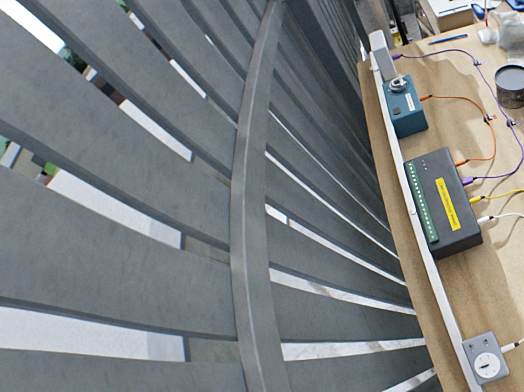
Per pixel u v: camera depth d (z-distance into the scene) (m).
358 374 0.501
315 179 0.656
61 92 0.084
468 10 0.967
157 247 0.186
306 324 0.414
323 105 0.867
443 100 0.819
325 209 0.661
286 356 1.252
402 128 0.737
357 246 0.789
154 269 0.175
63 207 0.087
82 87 0.106
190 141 0.269
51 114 0.077
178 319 0.185
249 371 0.242
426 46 0.923
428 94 0.831
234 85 0.391
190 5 0.274
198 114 0.290
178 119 0.248
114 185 0.144
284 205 0.480
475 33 0.941
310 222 0.563
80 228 0.101
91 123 0.118
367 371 0.542
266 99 0.453
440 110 0.805
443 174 0.638
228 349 1.094
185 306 0.200
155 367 0.136
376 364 0.597
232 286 0.281
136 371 0.116
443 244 0.578
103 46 0.124
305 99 0.723
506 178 0.715
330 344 1.286
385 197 0.705
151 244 0.179
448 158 0.654
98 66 0.124
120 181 0.151
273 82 0.547
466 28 0.955
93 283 0.103
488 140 0.759
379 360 0.621
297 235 0.493
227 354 1.071
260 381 0.239
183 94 0.260
